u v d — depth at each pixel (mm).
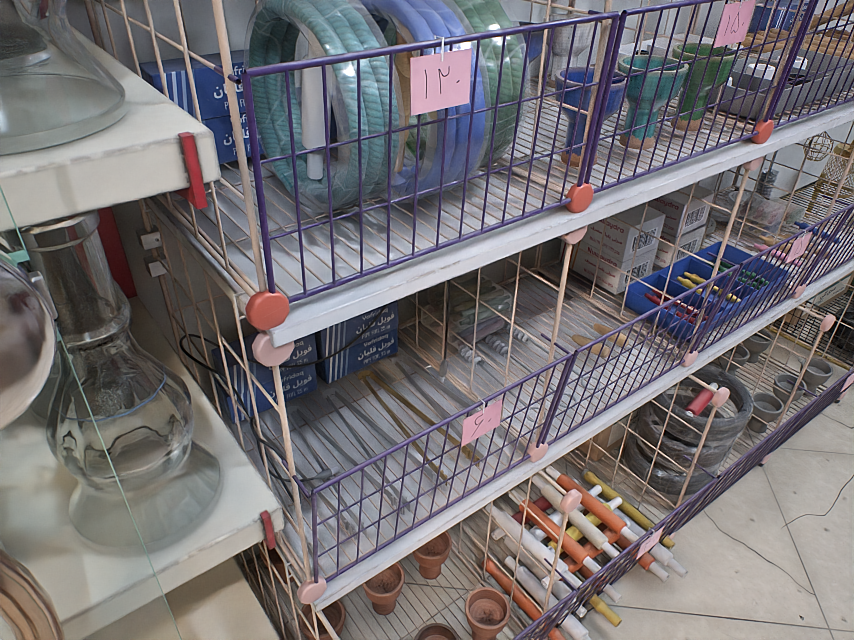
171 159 353
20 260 258
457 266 586
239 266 571
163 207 664
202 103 673
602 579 1054
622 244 1151
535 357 1077
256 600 873
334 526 799
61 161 322
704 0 613
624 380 1009
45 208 326
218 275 562
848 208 1088
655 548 1196
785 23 1307
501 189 678
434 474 831
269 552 1134
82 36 537
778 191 1889
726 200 1556
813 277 1233
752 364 1729
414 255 557
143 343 731
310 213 658
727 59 763
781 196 1824
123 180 343
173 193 692
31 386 267
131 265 810
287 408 936
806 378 1556
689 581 1204
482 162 668
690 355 1046
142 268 821
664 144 791
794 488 1387
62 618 467
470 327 1056
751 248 1395
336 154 789
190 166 358
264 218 444
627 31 1160
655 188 727
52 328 264
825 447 1486
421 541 790
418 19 531
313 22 516
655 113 754
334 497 835
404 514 794
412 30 533
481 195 700
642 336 1130
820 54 1042
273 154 652
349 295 536
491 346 1074
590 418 936
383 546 757
